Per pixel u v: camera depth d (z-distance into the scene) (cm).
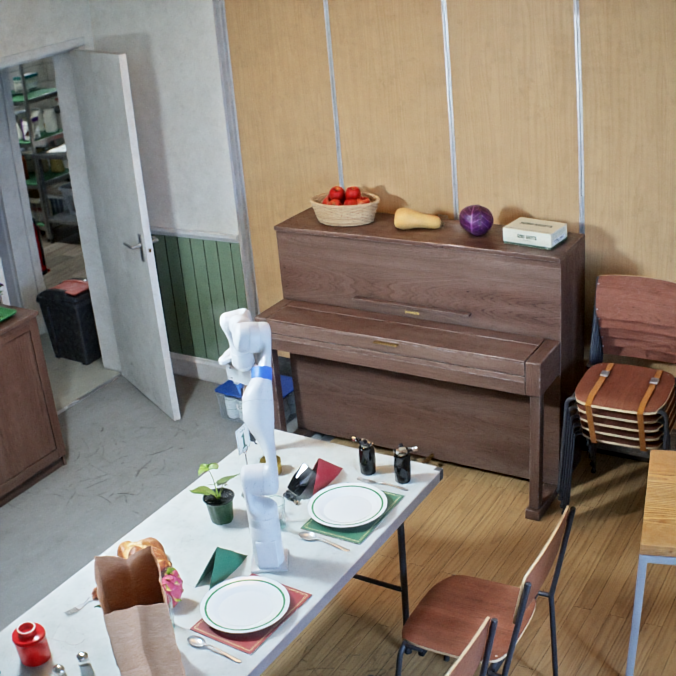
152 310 525.0
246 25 486.9
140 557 247.6
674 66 381.9
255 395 286.5
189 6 495.0
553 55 409.1
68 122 556.0
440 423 468.3
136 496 478.9
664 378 398.0
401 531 336.1
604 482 452.6
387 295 455.9
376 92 463.5
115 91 482.5
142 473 499.1
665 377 398.7
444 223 447.5
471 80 434.8
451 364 421.3
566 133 420.6
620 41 390.2
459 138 450.0
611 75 398.6
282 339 467.0
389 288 453.7
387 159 475.2
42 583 416.3
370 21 449.5
